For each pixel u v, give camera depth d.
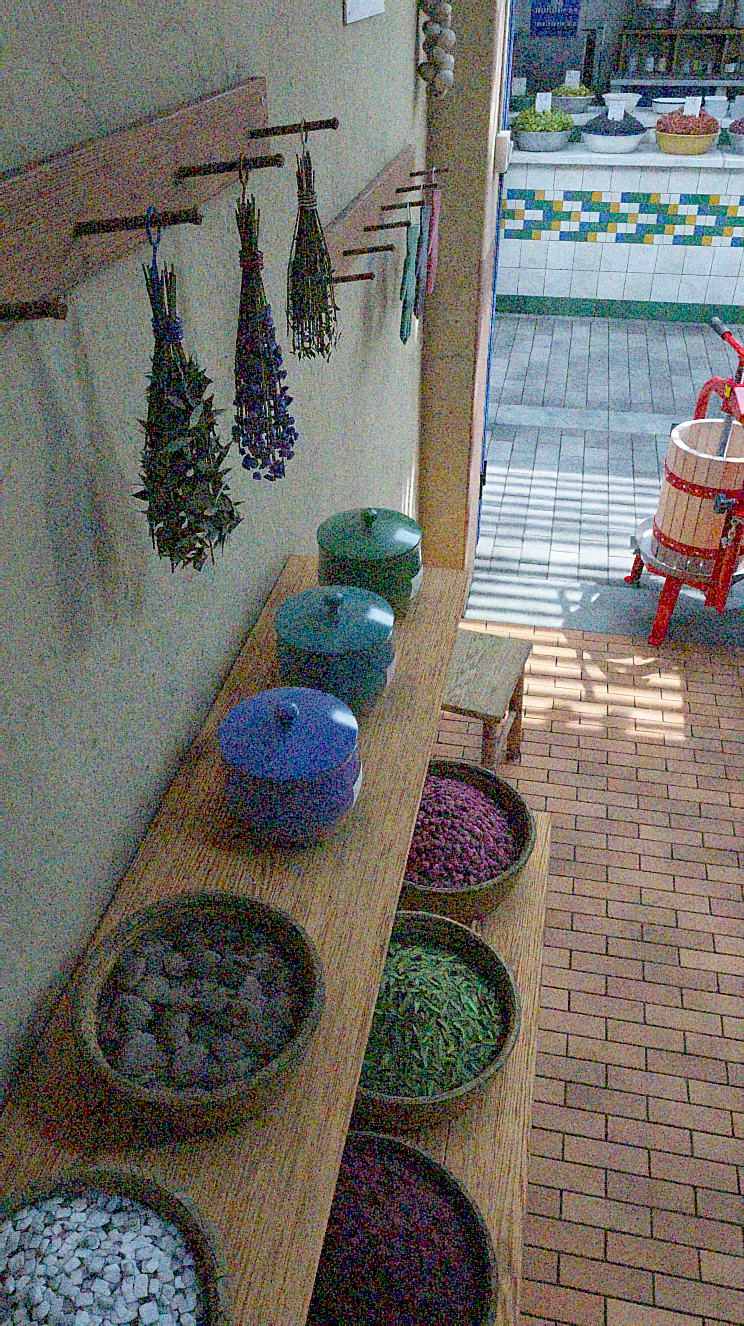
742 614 3.018
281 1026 0.732
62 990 0.830
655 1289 1.514
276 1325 0.625
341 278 1.323
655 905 2.114
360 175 1.597
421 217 1.813
